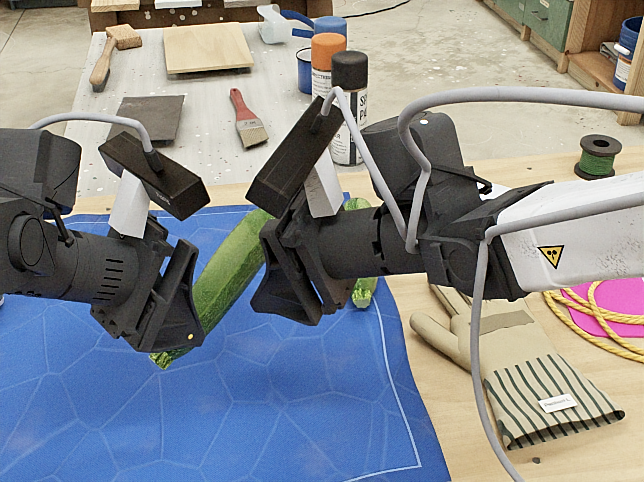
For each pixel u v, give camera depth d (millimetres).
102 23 2284
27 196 481
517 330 749
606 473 633
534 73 3590
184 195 531
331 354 755
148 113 1422
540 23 3697
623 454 649
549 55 3760
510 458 647
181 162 1308
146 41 1838
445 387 718
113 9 2107
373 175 461
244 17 2389
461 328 756
